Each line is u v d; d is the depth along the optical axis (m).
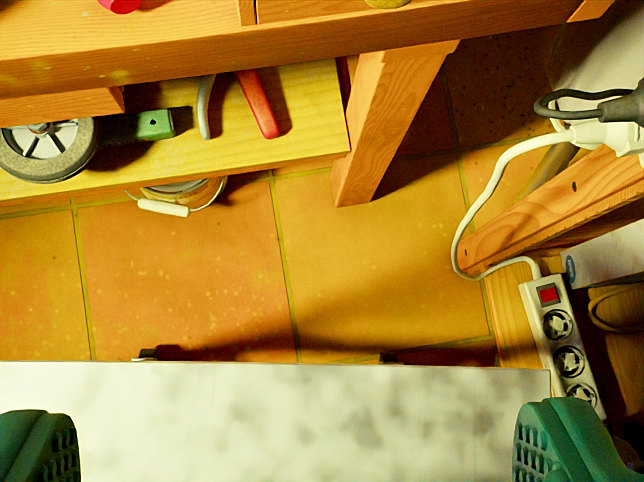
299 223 1.505
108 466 0.588
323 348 1.479
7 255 1.466
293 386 0.602
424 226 1.518
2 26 0.640
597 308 1.298
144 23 0.647
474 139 1.545
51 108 0.761
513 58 1.569
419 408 0.606
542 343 1.250
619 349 1.292
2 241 1.469
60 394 0.592
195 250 1.487
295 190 1.512
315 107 1.121
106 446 0.589
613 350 1.291
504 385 0.611
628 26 1.066
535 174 1.427
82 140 1.011
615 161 0.773
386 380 0.607
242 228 1.497
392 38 0.718
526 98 1.560
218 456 0.593
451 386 0.609
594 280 1.182
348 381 0.605
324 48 0.714
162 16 0.649
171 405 0.595
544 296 1.253
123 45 0.645
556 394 1.250
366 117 0.957
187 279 1.479
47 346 1.451
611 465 0.133
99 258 1.475
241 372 0.601
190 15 0.650
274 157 1.109
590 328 1.294
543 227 0.998
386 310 1.494
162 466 0.590
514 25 0.739
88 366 0.595
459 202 1.527
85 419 0.591
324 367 0.605
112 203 1.490
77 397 0.592
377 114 0.952
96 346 1.456
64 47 0.641
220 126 1.110
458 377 0.610
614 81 1.144
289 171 1.516
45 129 1.005
